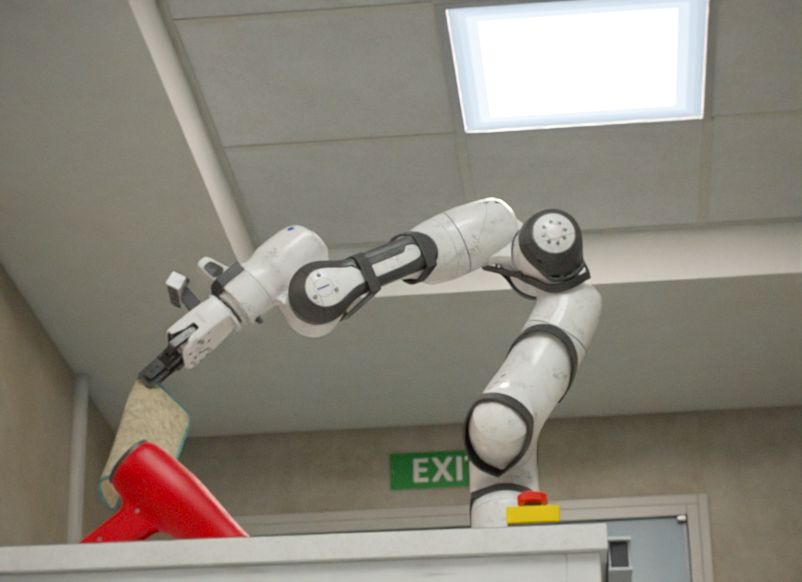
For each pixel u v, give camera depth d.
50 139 4.767
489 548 2.584
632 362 6.068
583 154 5.206
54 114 4.661
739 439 6.388
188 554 2.609
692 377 6.184
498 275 5.593
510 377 3.340
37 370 5.660
